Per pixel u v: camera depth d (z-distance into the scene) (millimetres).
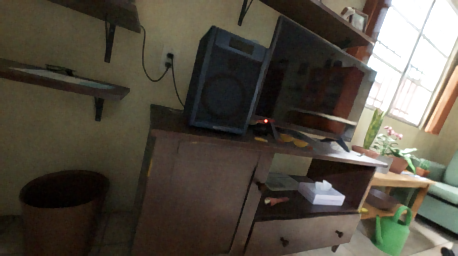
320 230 851
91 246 670
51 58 656
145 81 793
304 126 877
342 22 887
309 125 889
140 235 496
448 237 1617
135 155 856
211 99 545
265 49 557
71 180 694
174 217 532
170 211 522
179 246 565
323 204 930
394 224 1144
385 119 1619
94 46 695
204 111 571
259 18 924
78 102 719
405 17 1415
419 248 1309
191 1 785
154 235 513
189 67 851
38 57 642
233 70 546
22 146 686
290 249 794
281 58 730
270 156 610
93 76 717
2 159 673
